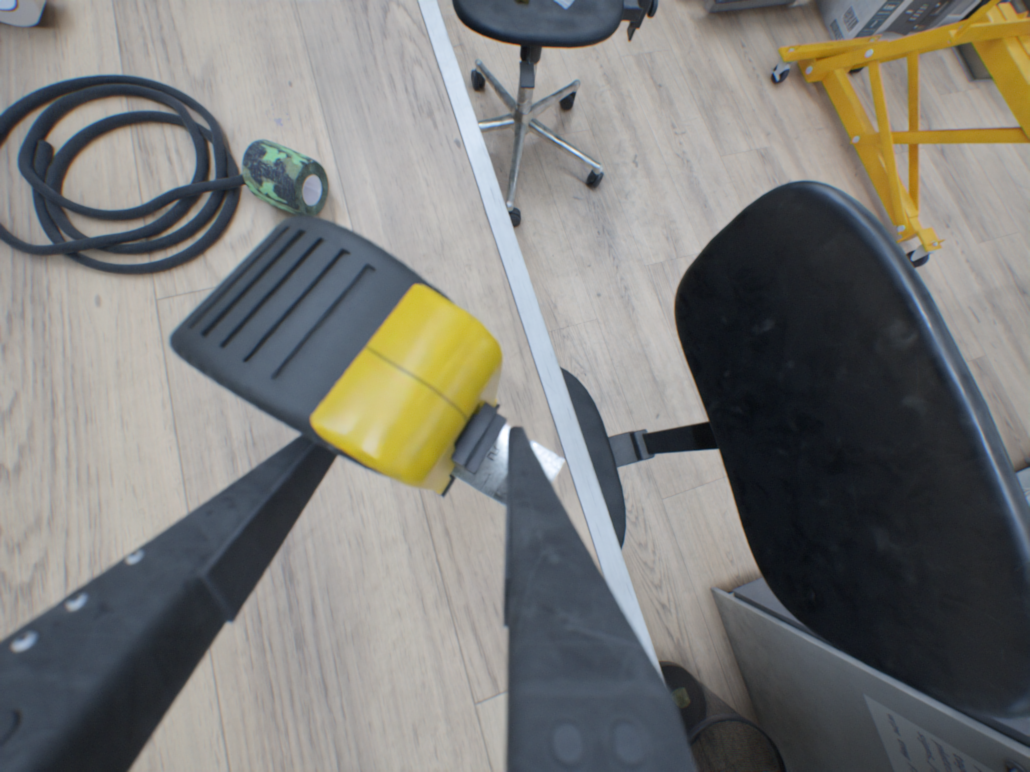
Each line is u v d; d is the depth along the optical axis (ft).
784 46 5.323
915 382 0.862
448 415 0.273
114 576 0.215
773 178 4.820
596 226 4.395
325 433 0.243
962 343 4.622
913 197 4.635
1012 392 4.556
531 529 0.253
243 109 1.232
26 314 1.035
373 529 1.020
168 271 1.100
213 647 0.927
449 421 0.275
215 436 1.024
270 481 0.293
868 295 0.905
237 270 0.276
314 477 0.344
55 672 0.170
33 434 0.978
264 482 0.291
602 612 0.201
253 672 0.926
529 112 3.934
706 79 5.038
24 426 0.979
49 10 1.230
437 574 1.015
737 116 4.965
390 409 0.251
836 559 1.109
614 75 4.881
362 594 0.986
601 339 4.116
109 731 0.171
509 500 0.282
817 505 1.151
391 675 0.956
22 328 1.027
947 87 5.519
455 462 0.348
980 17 3.218
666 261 4.401
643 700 0.165
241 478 0.295
